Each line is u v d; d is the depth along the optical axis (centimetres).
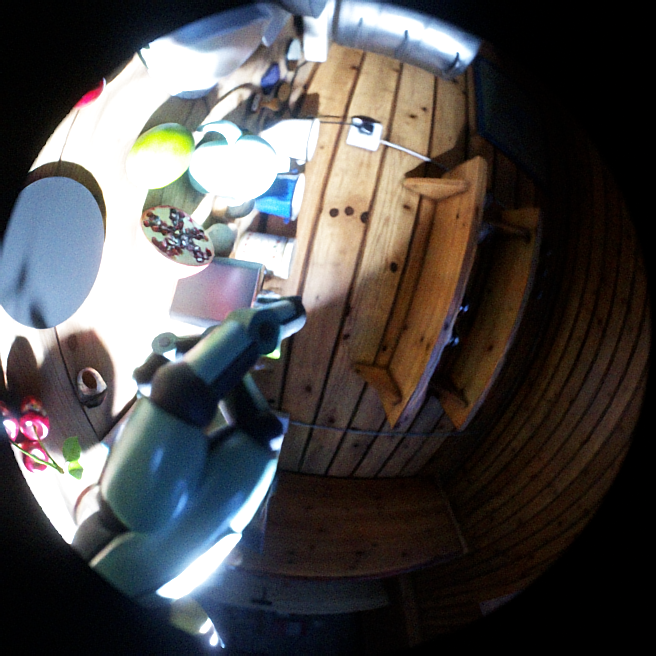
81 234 6.6
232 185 17.2
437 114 36.2
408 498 79.2
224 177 16.6
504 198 45.3
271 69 16.0
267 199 36.1
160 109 7.4
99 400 9.0
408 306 60.2
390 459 86.8
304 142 30.4
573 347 44.5
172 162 9.4
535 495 37.6
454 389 61.8
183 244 15.5
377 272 56.8
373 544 54.7
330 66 30.3
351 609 50.3
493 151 38.7
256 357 5.7
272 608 46.3
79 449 5.3
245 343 5.3
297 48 16.2
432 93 32.4
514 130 31.3
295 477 85.3
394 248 54.3
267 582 70.3
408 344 56.7
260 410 5.8
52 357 5.8
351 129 39.0
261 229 52.8
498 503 55.2
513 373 71.1
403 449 84.2
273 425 5.5
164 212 14.3
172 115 9.2
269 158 16.8
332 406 73.1
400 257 55.2
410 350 54.8
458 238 38.5
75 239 6.2
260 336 5.7
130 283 14.3
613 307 22.7
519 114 26.2
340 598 61.7
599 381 27.1
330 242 54.0
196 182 17.0
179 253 14.9
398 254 54.9
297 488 79.5
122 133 5.7
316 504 72.9
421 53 12.7
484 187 30.3
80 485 5.7
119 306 13.3
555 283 54.9
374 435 79.4
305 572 40.4
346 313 61.6
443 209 45.0
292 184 34.2
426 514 68.7
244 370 5.3
